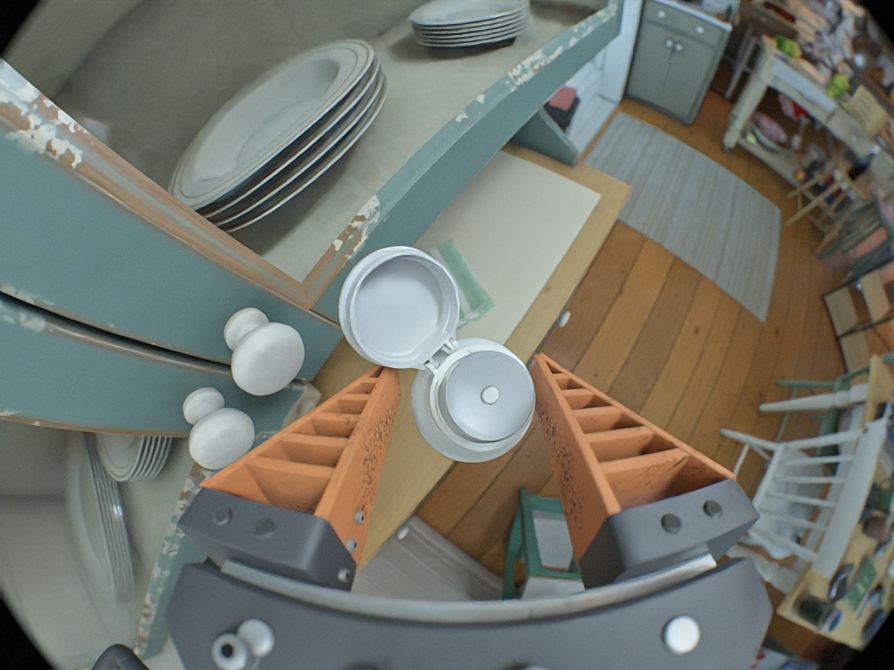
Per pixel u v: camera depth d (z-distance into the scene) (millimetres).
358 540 61
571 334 1327
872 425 232
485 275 549
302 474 59
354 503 62
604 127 1633
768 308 1098
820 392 876
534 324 508
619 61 1353
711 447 1024
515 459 1226
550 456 88
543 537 895
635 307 1293
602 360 1264
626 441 66
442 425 104
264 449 65
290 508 66
